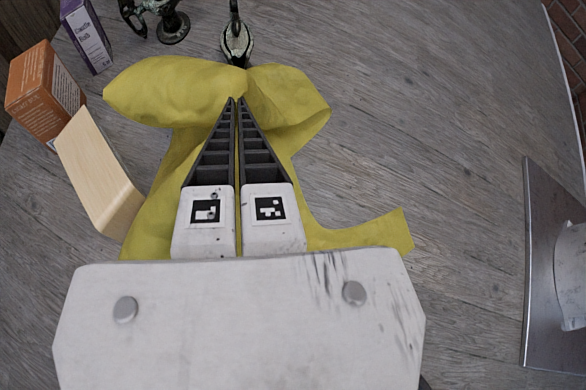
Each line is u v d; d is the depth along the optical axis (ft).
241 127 0.420
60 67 0.891
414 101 1.339
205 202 0.265
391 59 1.395
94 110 1.124
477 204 1.230
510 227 1.224
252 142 0.388
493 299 1.104
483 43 1.599
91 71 1.136
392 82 1.351
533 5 2.027
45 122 0.868
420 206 1.183
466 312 1.074
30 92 0.727
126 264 0.187
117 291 0.169
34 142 1.043
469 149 1.313
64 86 0.913
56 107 0.848
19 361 0.784
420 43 1.470
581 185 1.436
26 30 1.321
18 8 1.193
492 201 1.249
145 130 1.127
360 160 1.205
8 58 1.239
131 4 1.018
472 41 1.577
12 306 0.839
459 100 1.396
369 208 1.151
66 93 0.926
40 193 0.989
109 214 0.801
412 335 0.166
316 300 0.182
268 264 0.202
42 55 0.766
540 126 1.491
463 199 1.225
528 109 1.509
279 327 0.166
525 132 1.438
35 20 1.374
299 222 0.258
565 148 1.498
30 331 0.831
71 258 0.944
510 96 1.501
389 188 1.187
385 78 1.351
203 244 0.228
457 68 1.468
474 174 1.275
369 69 1.352
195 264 0.196
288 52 1.316
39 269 0.906
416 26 1.508
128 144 1.101
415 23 1.515
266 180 0.337
